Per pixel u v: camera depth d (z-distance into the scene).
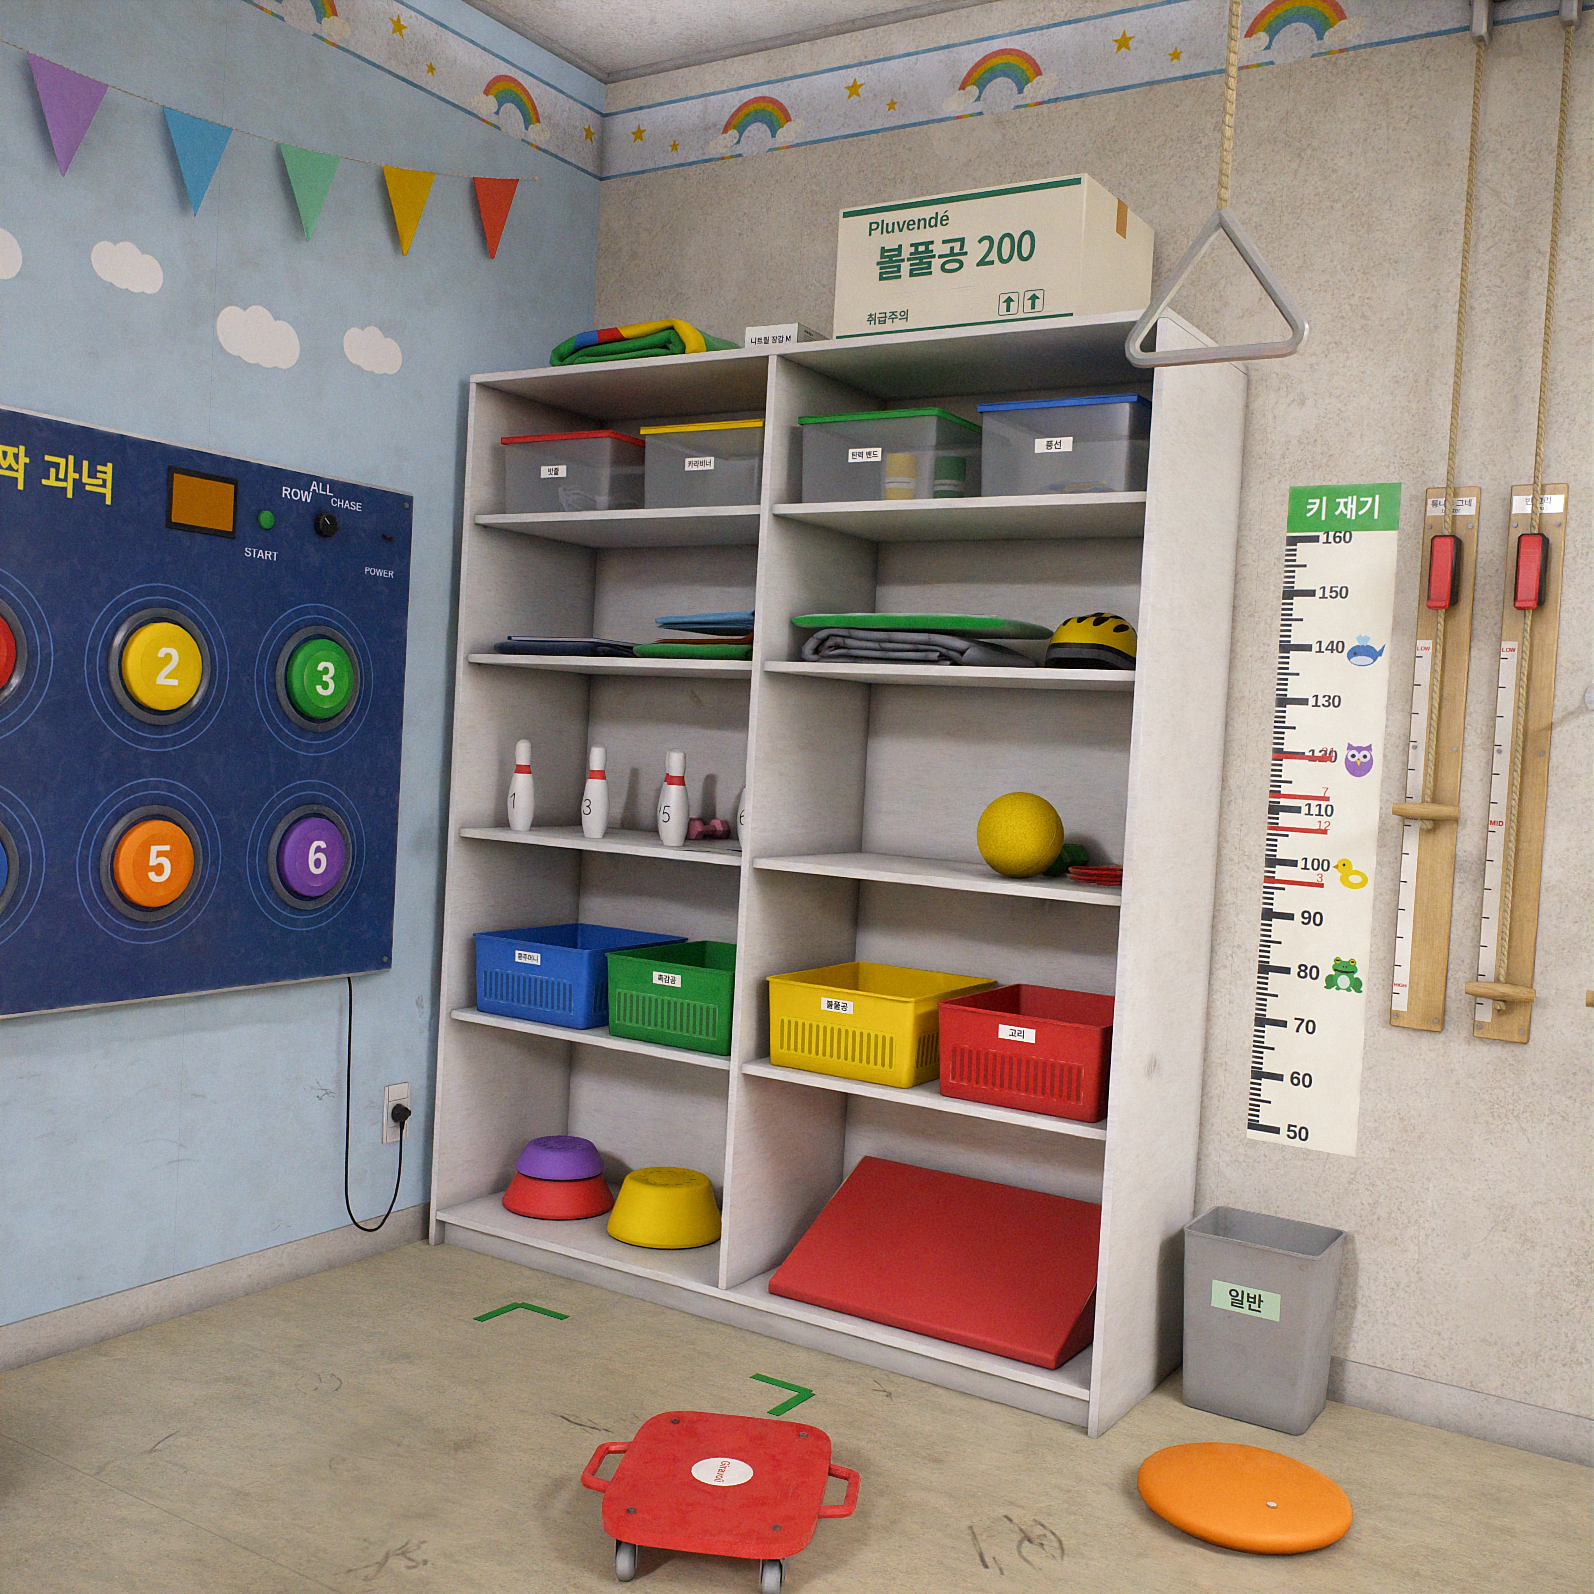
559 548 3.781
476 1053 3.656
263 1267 3.247
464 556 3.534
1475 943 2.862
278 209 3.120
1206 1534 2.386
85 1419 2.622
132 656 2.825
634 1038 3.347
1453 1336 2.882
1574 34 2.777
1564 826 2.786
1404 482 2.925
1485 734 2.853
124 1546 2.234
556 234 3.787
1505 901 2.795
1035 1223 3.161
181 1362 2.871
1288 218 3.035
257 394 3.107
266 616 3.085
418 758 3.526
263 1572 2.187
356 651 3.279
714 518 3.241
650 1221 3.410
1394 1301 2.935
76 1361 2.850
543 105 3.721
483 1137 3.694
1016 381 3.221
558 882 3.856
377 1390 2.798
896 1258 3.149
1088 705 3.232
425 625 3.517
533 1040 3.817
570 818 3.878
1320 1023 3.004
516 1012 3.518
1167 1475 2.506
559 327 3.817
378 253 3.337
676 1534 2.177
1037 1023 2.863
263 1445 2.565
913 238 3.004
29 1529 2.266
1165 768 2.828
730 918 3.691
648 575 3.815
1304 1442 2.795
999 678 2.919
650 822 3.812
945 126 3.415
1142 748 2.727
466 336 3.564
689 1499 2.279
